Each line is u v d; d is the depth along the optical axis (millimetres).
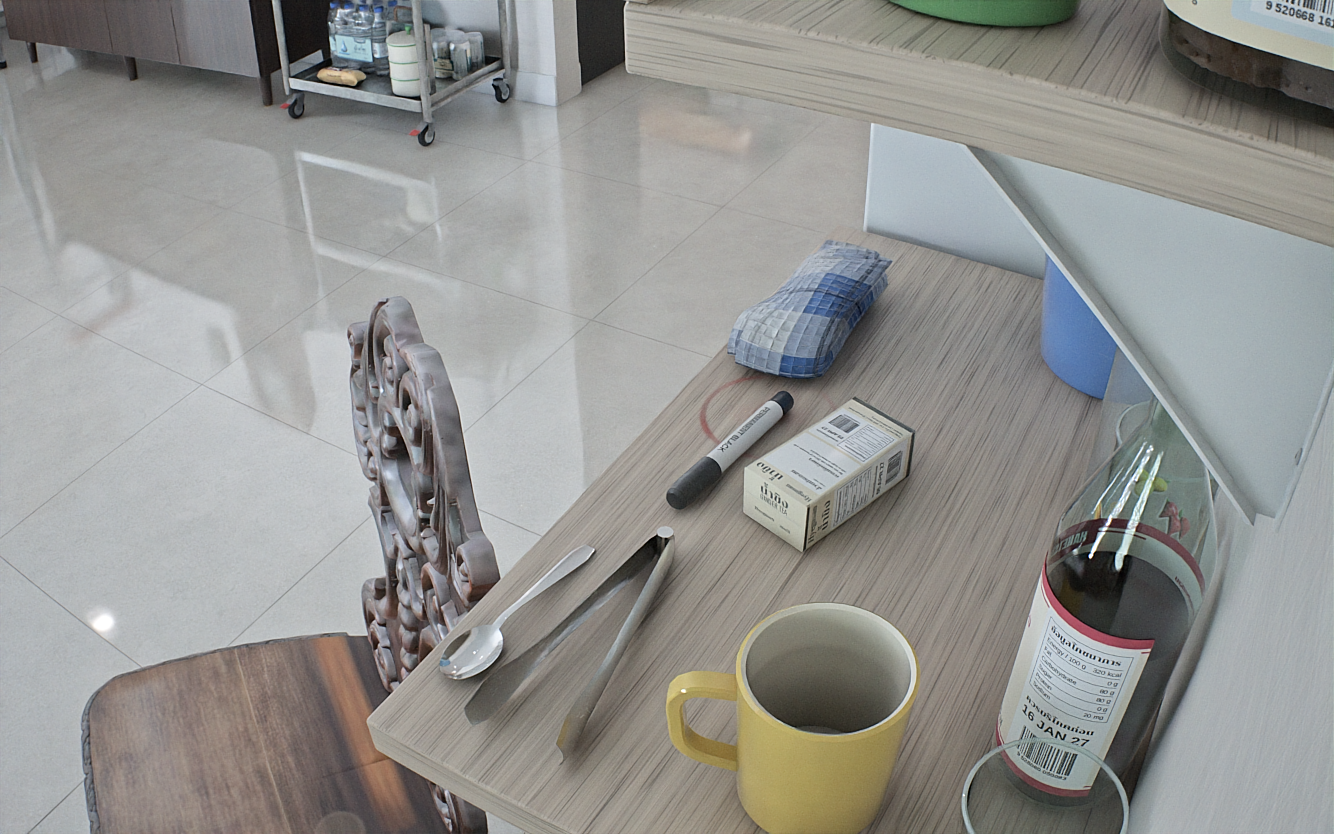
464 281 2598
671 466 752
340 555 1873
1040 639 482
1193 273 323
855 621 521
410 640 940
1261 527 393
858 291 843
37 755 1487
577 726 557
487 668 612
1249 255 310
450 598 807
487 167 3097
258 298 2560
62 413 2202
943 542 688
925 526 700
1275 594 302
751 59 265
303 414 2195
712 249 2700
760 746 483
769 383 826
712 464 727
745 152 3148
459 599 759
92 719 1032
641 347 2369
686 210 2864
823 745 460
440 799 945
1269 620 297
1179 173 225
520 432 2144
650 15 273
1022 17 257
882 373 834
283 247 2759
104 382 2293
